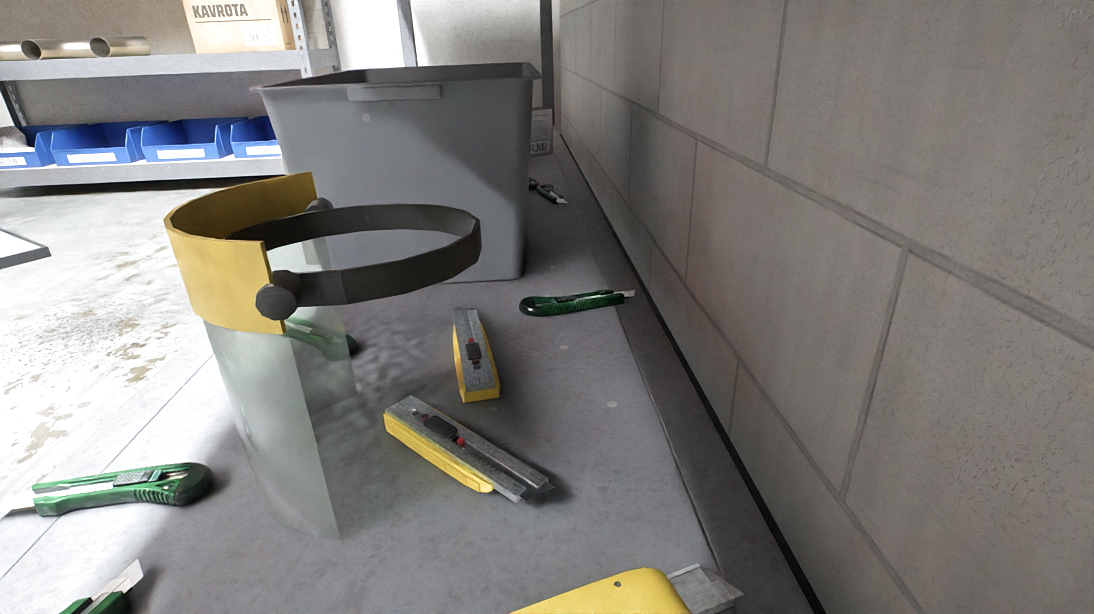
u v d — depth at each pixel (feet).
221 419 1.883
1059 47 0.761
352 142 2.486
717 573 1.279
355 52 8.283
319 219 1.635
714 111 2.078
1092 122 0.722
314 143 2.480
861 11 1.183
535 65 8.474
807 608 1.194
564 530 1.407
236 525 1.460
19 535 1.455
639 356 2.156
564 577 1.284
